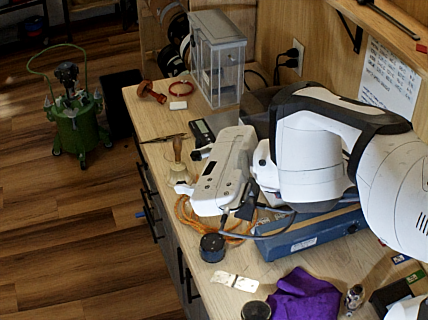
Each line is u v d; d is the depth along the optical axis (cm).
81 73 354.3
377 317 100.1
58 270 217.5
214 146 85.7
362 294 96.8
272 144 67.6
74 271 217.5
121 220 242.9
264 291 107.5
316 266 112.6
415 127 103.8
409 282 106.6
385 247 116.0
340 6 96.4
